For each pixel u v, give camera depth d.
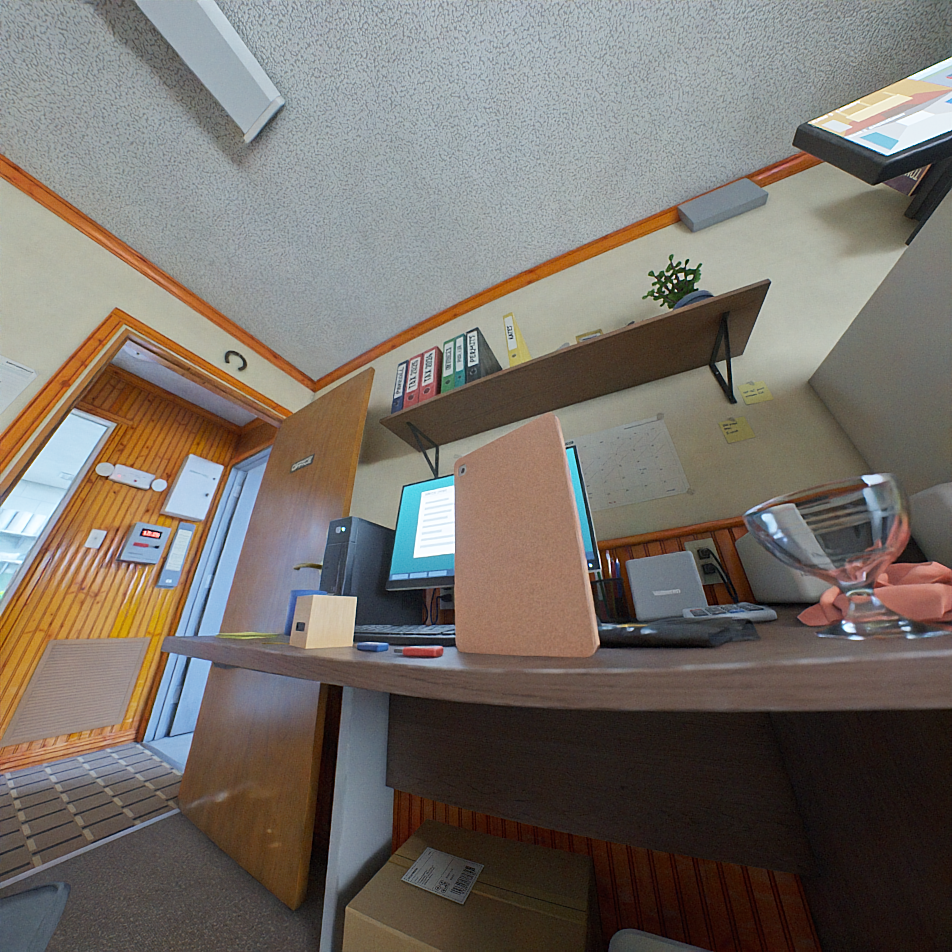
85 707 1.378
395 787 0.669
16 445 0.839
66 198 1.010
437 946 0.383
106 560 1.611
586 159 1.066
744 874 0.463
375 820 0.629
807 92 0.862
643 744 0.509
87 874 0.678
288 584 1.143
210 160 0.981
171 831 0.862
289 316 1.637
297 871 0.655
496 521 0.339
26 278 0.918
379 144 1.000
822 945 0.371
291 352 1.876
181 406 2.173
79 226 1.067
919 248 0.410
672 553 0.542
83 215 1.061
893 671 0.118
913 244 0.416
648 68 0.836
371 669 0.249
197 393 2.130
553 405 1.082
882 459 0.577
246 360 1.705
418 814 0.754
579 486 0.677
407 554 0.768
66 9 0.643
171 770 1.237
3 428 0.824
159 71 0.769
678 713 0.505
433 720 0.701
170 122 0.873
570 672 0.184
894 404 0.523
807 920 0.408
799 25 0.735
